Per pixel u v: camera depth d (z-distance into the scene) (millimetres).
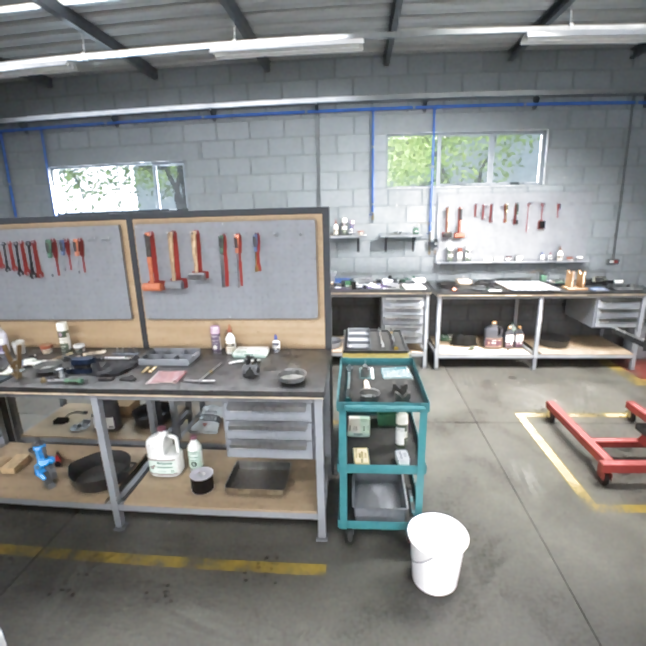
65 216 2476
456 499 2518
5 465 2550
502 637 1672
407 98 4429
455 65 4422
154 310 2565
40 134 4957
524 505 2442
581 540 2159
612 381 4143
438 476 2745
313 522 2363
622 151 4504
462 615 1777
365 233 4967
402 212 4870
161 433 2462
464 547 1818
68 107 4847
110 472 2223
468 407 3696
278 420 2063
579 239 4768
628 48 4229
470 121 4555
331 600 1871
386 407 1853
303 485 2395
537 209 4720
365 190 4838
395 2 3277
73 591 1928
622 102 4329
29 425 3541
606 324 4319
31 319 2650
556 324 5068
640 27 3041
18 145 5010
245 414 2069
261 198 4956
